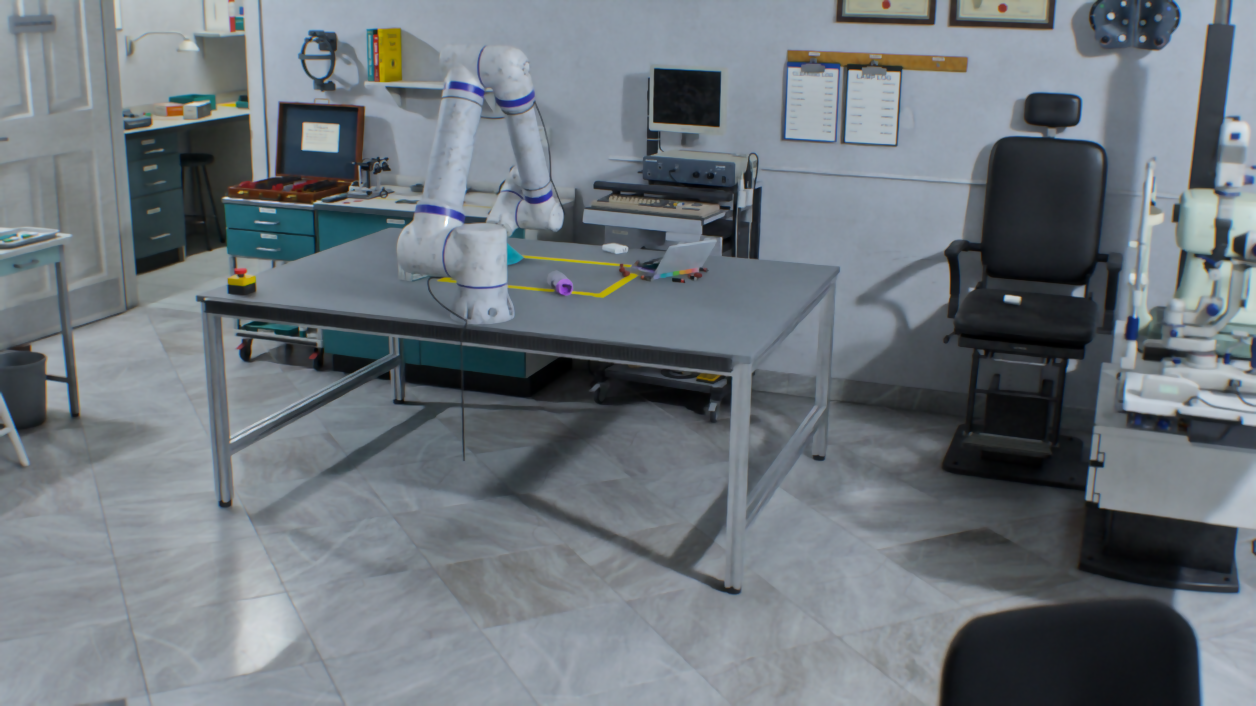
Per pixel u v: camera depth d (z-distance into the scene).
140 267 8.148
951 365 5.713
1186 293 3.845
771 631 3.852
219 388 4.549
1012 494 4.885
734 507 4.012
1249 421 3.335
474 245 4.101
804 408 5.810
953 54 5.390
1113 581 4.191
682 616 3.935
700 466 5.121
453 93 4.250
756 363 3.969
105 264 7.042
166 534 4.436
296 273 4.791
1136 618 2.207
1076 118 5.178
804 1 5.547
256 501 4.722
